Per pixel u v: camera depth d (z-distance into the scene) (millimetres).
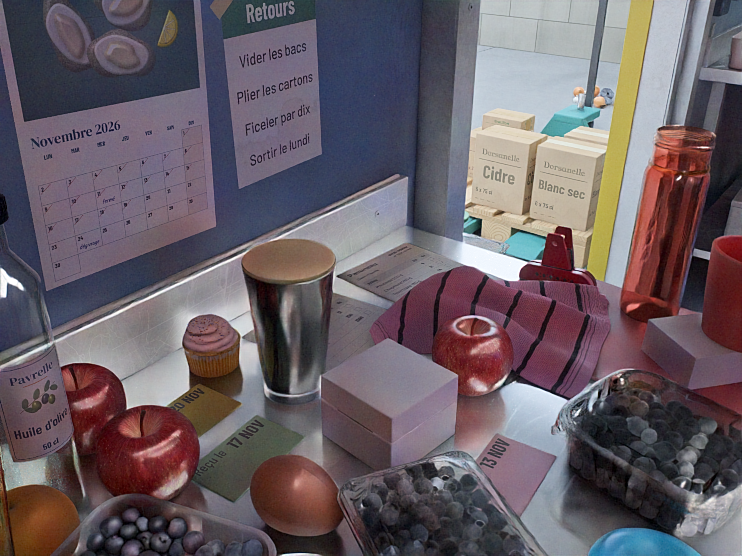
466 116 1104
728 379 762
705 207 3133
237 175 839
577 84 5992
